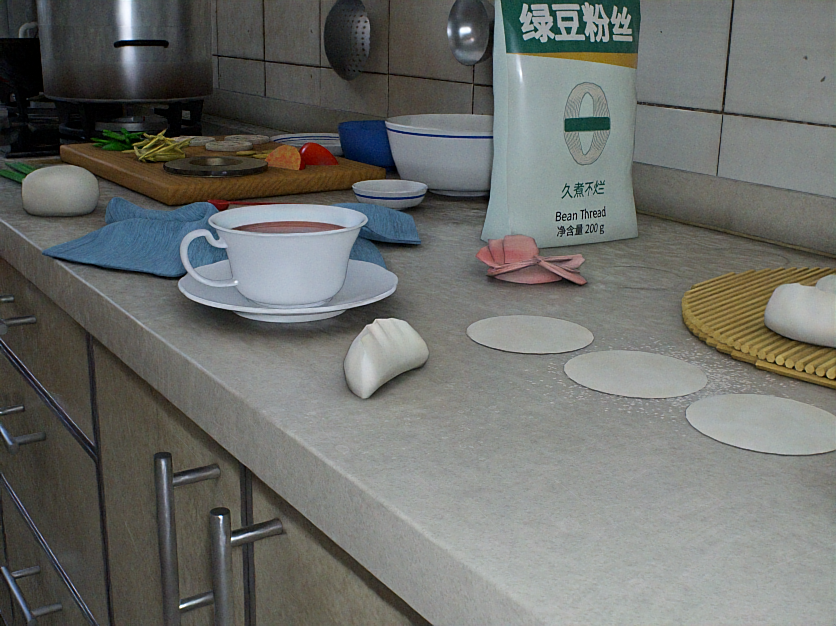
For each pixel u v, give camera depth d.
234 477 0.678
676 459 0.483
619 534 0.412
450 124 1.257
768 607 0.362
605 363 0.608
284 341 0.642
